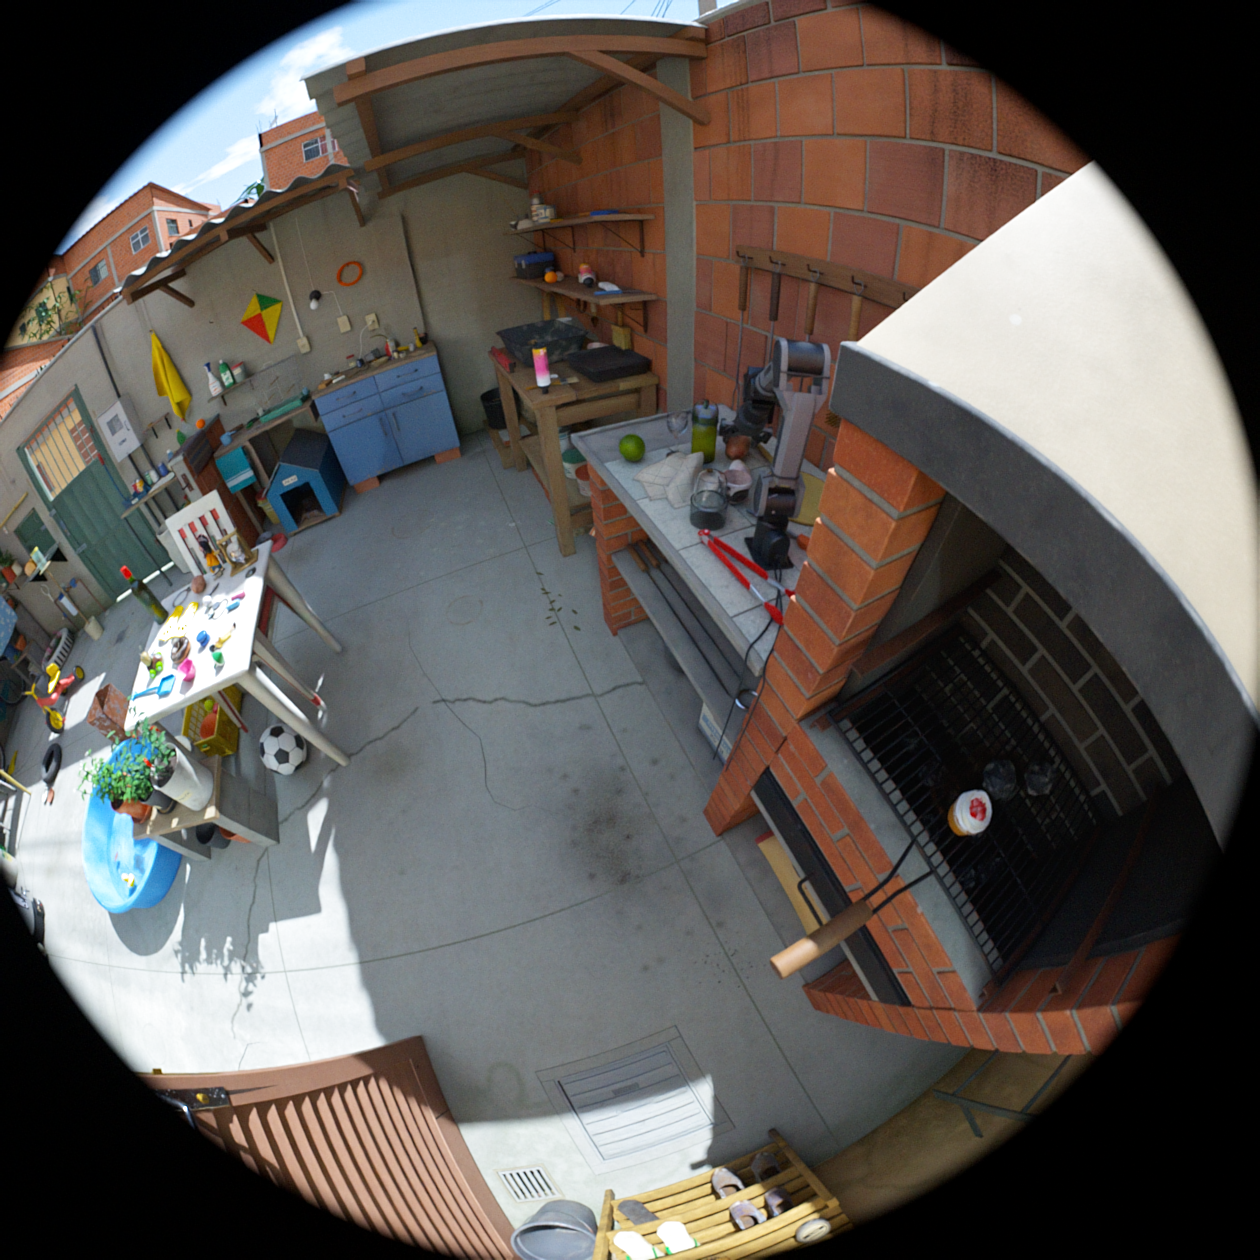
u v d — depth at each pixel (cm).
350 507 280.4
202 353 184.7
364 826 137.4
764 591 81.4
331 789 146.8
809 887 76.5
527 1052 86.8
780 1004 92.2
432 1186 34.5
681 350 149.2
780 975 37.8
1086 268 11.3
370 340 249.5
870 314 72.4
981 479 24.6
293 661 190.7
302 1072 38.5
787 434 64.9
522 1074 81.2
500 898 122.1
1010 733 63.1
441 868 128.5
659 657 176.5
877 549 39.7
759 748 81.8
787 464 69.7
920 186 41.6
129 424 167.9
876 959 54.5
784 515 78.9
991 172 26.8
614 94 91.0
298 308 205.7
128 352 142.1
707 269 114.0
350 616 208.7
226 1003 77.4
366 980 98.7
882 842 51.5
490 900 121.5
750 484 94.8
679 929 113.2
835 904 65.9
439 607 208.4
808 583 52.8
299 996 89.2
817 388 59.7
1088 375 14.7
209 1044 60.2
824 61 32.3
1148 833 23.4
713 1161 55.0
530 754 156.9
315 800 143.3
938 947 38.9
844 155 50.2
